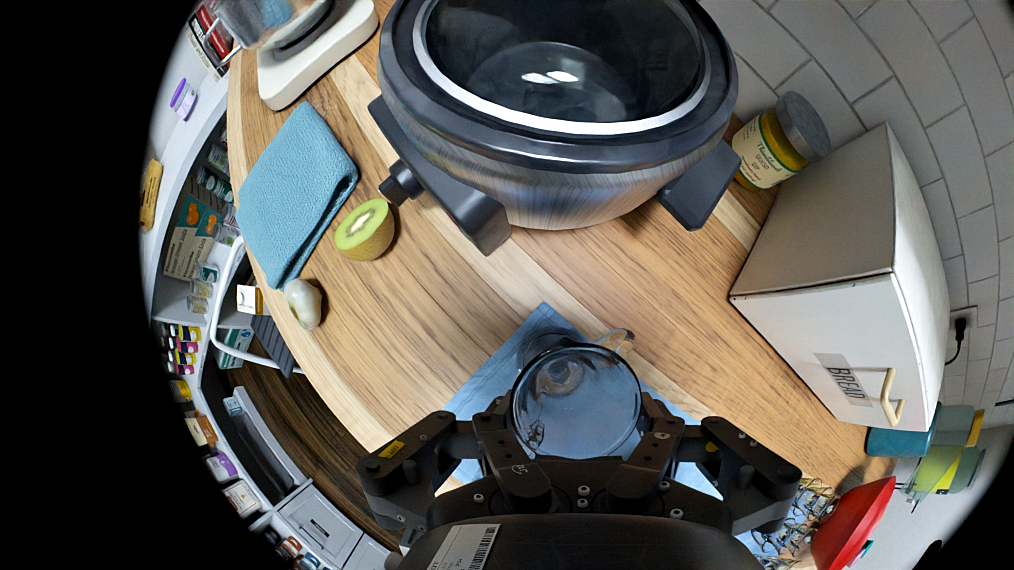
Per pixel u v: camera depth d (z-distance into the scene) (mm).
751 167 300
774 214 321
